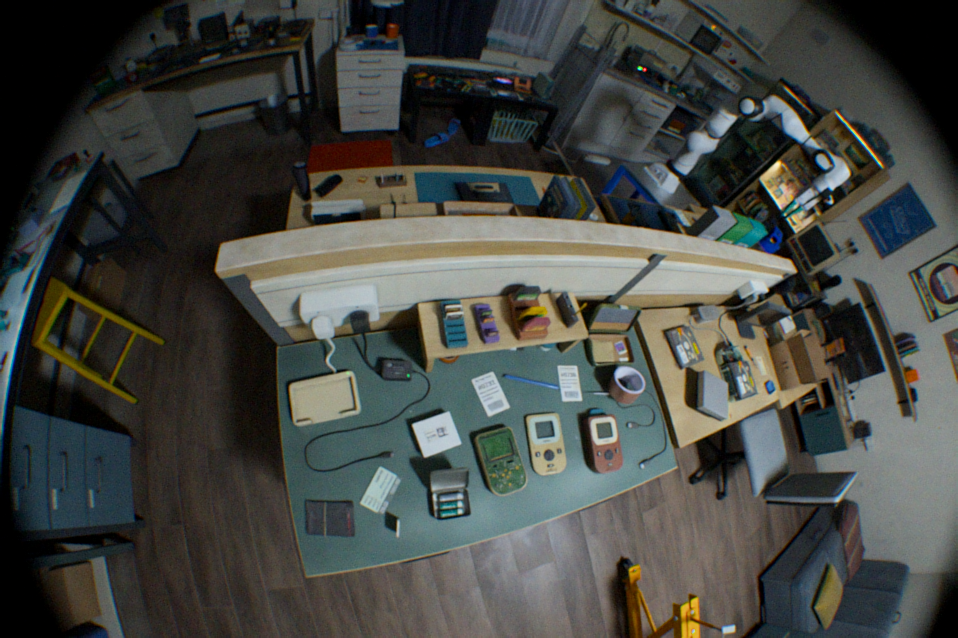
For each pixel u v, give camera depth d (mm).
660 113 2094
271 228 1497
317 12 1159
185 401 1111
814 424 1984
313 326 505
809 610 1196
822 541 1537
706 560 1577
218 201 1445
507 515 664
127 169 1113
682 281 842
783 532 1837
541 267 629
